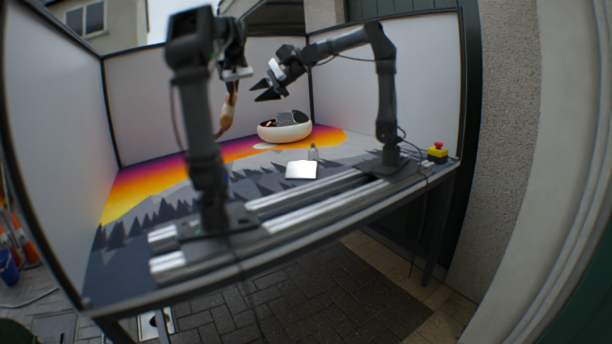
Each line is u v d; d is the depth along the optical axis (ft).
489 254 3.043
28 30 0.757
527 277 1.749
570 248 1.238
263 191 2.669
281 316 3.760
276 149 4.107
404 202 2.558
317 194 2.399
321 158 3.531
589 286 0.915
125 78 3.598
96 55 2.820
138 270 1.509
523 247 1.806
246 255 1.681
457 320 3.105
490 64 2.451
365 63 4.143
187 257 1.455
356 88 4.525
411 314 3.466
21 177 0.749
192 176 1.597
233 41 2.062
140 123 4.003
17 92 0.759
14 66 0.678
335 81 4.965
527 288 1.738
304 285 4.427
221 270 1.562
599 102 0.872
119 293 1.269
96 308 1.106
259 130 4.343
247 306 3.990
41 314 2.763
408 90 3.568
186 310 3.811
